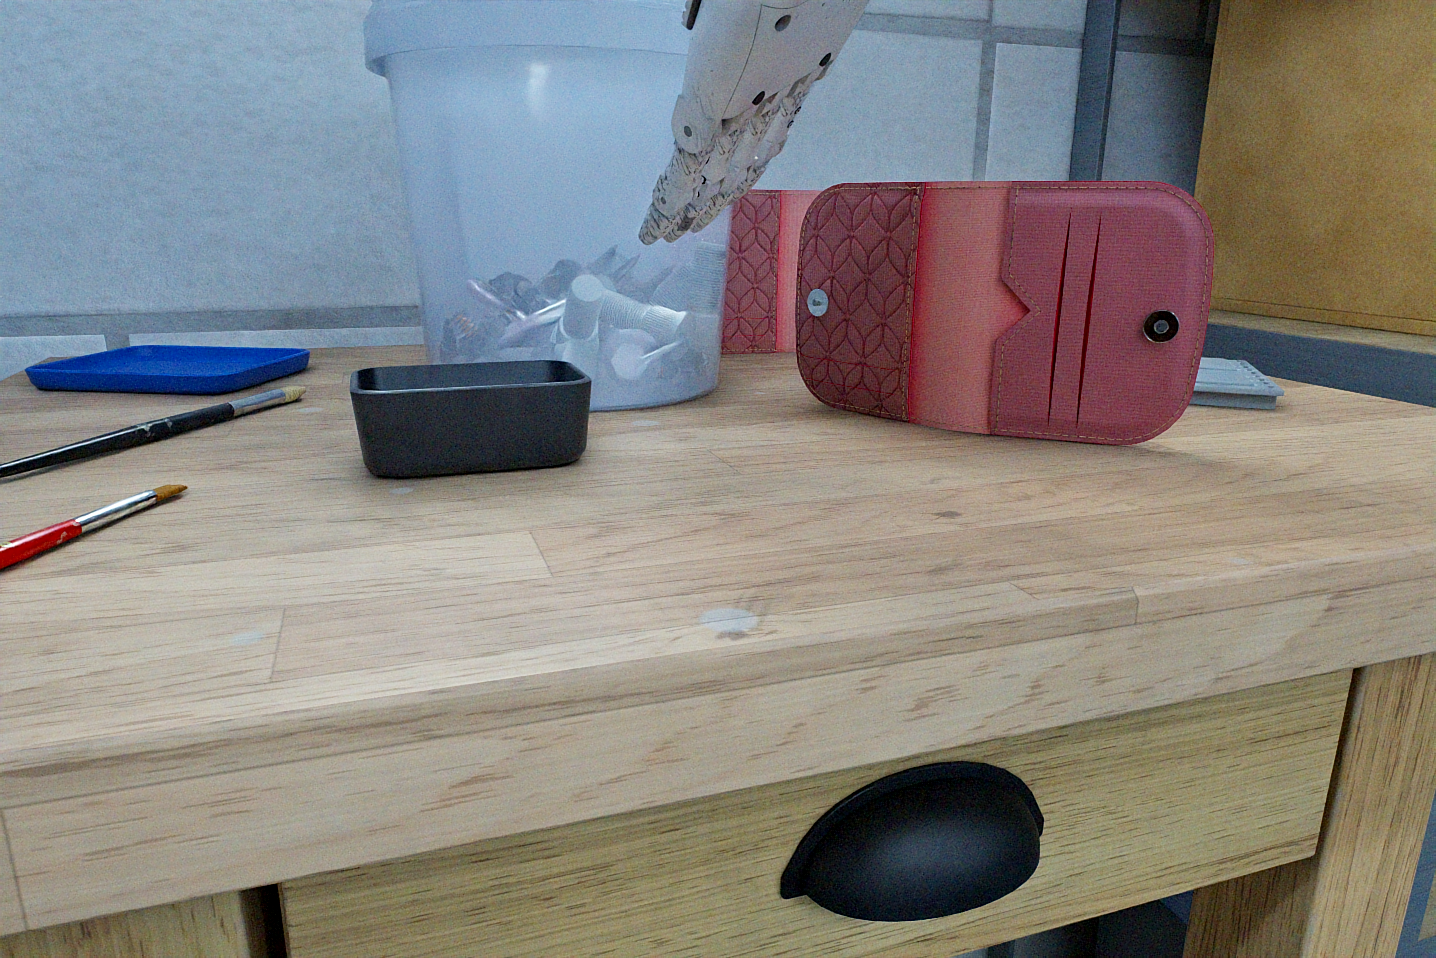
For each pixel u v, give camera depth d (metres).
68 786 0.182
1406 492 0.357
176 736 0.188
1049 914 0.367
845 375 0.486
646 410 0.488
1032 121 0.841
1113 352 0.412
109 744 0.185
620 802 0.224
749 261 0.661
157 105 0.625
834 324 0.485
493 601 0.250
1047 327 0.419
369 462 0.355
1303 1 0.721
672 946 0.310
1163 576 0.272
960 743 0.254
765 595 0.256
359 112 0.665
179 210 0.644
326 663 0.216
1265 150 0.761
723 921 0.315
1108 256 0.404
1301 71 0.727
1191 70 0.882
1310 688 0.384
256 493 0.342
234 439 0.419
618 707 0.217
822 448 0.414
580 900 0.294
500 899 0.285
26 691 0.202
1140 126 0.879
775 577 0.269
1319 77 0.714
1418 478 0.376
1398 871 0.441
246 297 0.671
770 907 0.320
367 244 0.689
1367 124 0.682
